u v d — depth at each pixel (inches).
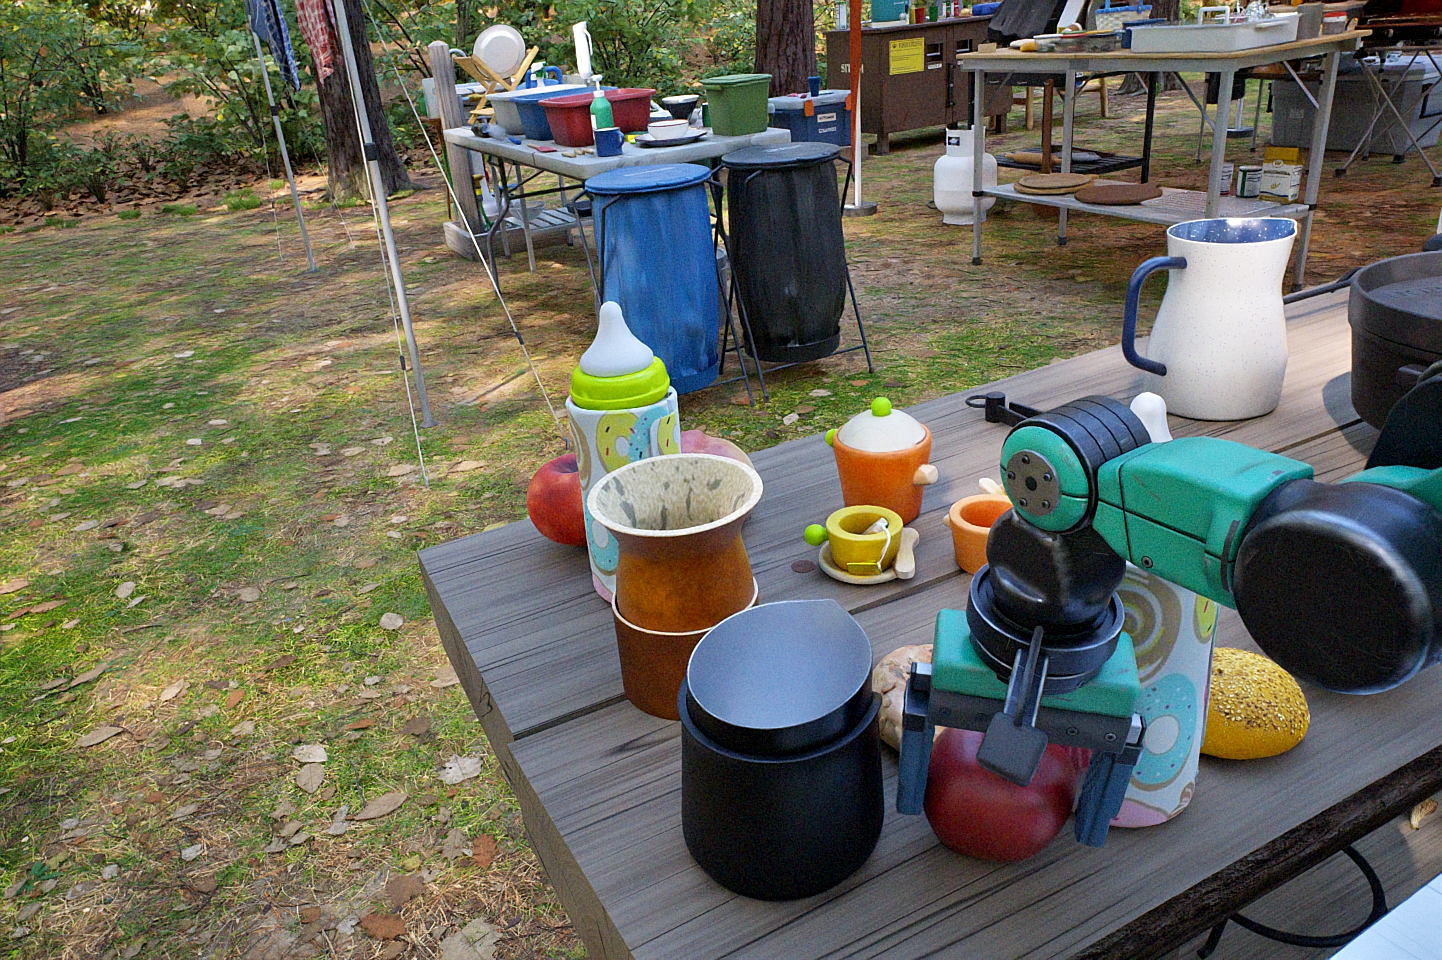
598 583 28.36
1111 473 12.96
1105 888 18.07
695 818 18.78
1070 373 40.85
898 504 30.14
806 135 282.08
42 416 149.92
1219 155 128.93
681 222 113.77
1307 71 216.81
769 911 18.36
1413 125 222.91
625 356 25.77
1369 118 227.71
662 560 22.07
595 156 128.68
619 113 139.45
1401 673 10.10
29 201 393.38
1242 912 38.07
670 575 22.21
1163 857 18.57
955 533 27.69
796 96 287.70
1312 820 19.09
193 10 775.81
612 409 25.74
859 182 221.86
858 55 210.43
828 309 125.93
